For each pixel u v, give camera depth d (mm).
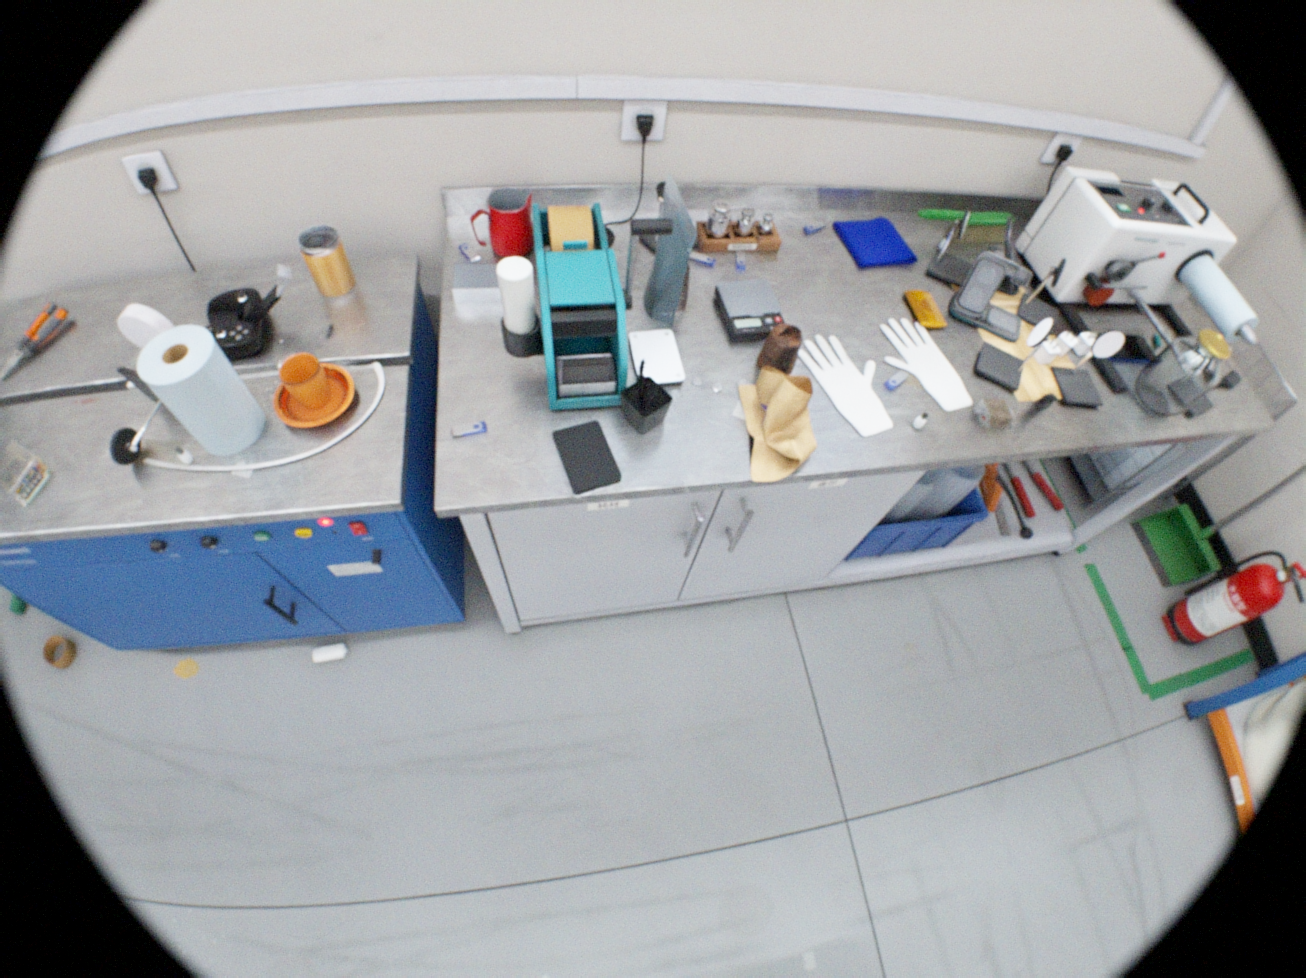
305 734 1373
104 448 891
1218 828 1428
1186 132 1271
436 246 1283
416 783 1351
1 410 899
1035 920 1302
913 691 1593
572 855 1310
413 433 1081
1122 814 1452
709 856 1338
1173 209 1150
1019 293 1280
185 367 773
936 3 986
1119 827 1433
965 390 1098
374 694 1444
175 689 1378
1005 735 1549
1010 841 1403
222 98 906
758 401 1029
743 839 1364
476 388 984
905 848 1381
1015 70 1115
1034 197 1407
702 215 1292
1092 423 1100
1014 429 1066
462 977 1152
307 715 1396
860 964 1237
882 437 1021
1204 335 1008
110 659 1386
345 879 1223
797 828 1387
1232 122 1238
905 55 1070
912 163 1290
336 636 1506
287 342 1043
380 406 993
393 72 956
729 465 958
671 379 1016
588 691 1509
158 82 859
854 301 1198
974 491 1549
